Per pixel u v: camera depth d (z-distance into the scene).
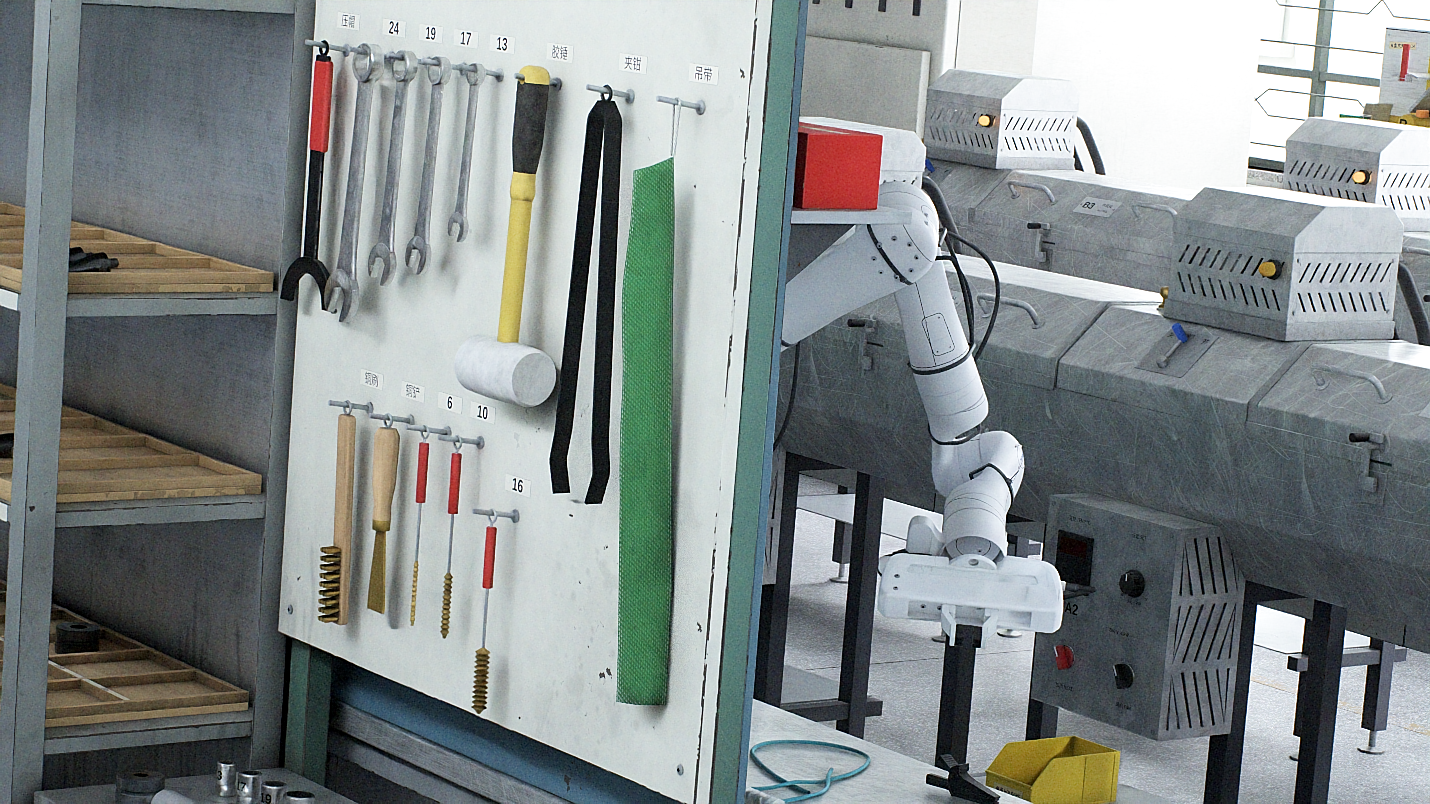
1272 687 8.419
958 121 8.553
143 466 3.934
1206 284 5.788
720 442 3.211
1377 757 7.786
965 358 4.020
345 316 3.637
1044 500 6.035
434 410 3.593
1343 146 7.563
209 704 3.884
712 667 3.243
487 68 3.500
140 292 3.754
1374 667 7.798
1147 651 5.667
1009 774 6.259
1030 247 8.211
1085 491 5.907
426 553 3.611
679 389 3.259
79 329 4.243
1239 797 7.334
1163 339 5.823
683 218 3.248
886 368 6.286
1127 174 11.031
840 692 6.893
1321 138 7.629
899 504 9.153
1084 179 8.299
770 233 3.203
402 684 3.802
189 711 3.871
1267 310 5.680
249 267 3.879
